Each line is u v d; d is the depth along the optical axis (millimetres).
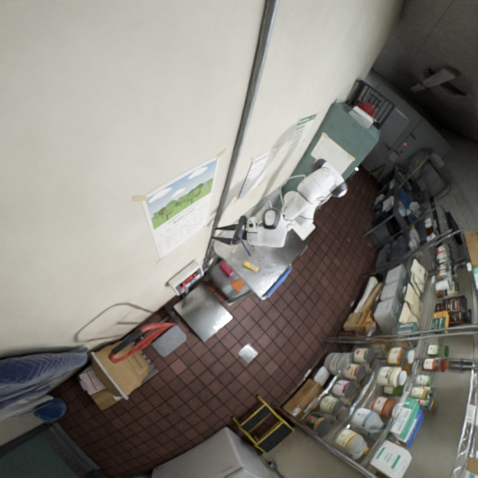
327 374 1437
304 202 703
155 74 187
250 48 198
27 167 175
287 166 1079
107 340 1374
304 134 795
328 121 766
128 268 662
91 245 416
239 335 1884
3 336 349
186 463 1118
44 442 988
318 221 2432
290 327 1902
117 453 1304
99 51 110
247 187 867
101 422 1468
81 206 309
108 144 249
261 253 1254
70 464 964
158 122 275
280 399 1594
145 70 173
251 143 543
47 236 294
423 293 919
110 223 409
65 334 683
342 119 672
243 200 996
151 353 1809
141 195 411
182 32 132
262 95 356
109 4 55
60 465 848
